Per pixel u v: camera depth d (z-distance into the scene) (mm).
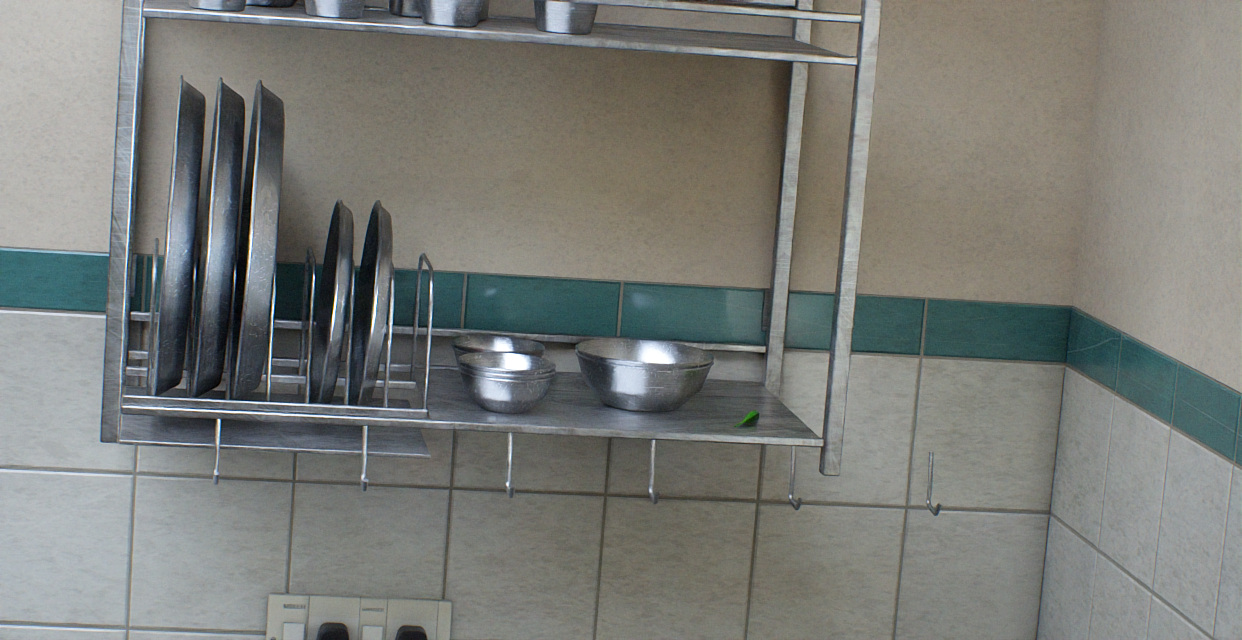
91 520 2569
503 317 2600
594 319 2614
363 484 2288
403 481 2610
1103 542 2554
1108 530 2542
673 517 2657
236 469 2583
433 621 2626
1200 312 2354
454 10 2331
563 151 2587
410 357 2592
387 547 2617
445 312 2590
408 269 2580
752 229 2628
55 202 2521
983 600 2720
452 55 2557
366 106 2552
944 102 2637
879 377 2667
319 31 2534
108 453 2562
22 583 2568
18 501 2555
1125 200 2556
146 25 2509
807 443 2379
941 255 2661
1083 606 2599
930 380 2675
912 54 2625
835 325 2364
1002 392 2689
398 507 2613
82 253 2529
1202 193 2364
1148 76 2512
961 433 2689
